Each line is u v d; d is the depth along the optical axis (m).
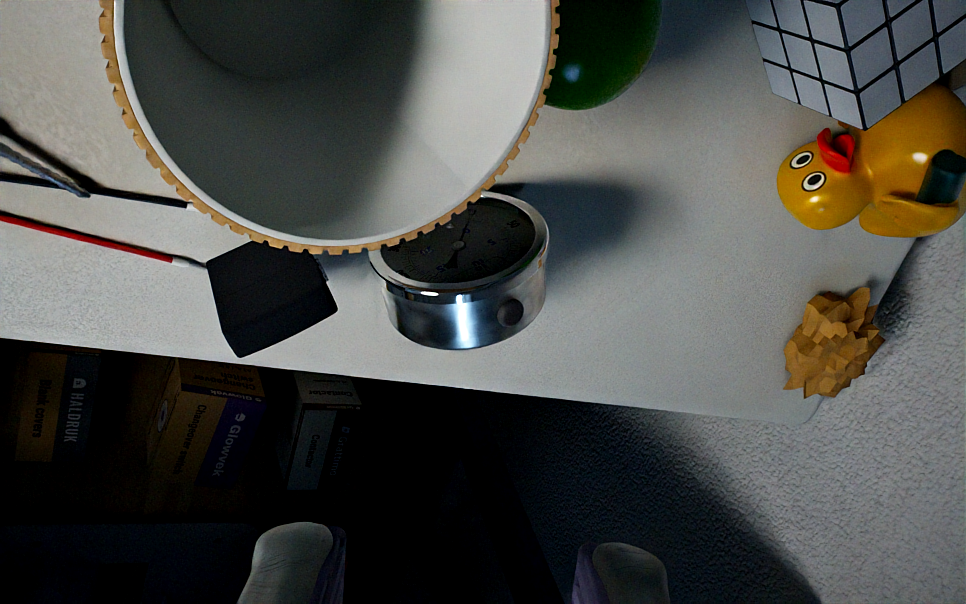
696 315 0.425
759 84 0.372
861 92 0.319
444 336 0.299
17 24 0.257
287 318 0.273
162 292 0.314
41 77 0.266
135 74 0.178
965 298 0.480
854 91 0.320
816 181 0.371
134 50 0.182
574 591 0.133
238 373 0.761
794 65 0.345
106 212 0.293
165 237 0.305
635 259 0.392
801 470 0.560
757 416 0.484
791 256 0.430
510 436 0.884
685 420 0.662
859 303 0.443
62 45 0.264
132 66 0.177
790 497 0.564
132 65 0.177
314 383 0.803
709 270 0.413
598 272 0.388
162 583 0.870
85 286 0.302
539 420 0.841
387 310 0.316
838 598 0.522
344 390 0.807
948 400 0.480
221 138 0.227
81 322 0.308
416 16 0.262
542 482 0.820
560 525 0.784
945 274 0.493
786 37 0.337
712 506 0.624
